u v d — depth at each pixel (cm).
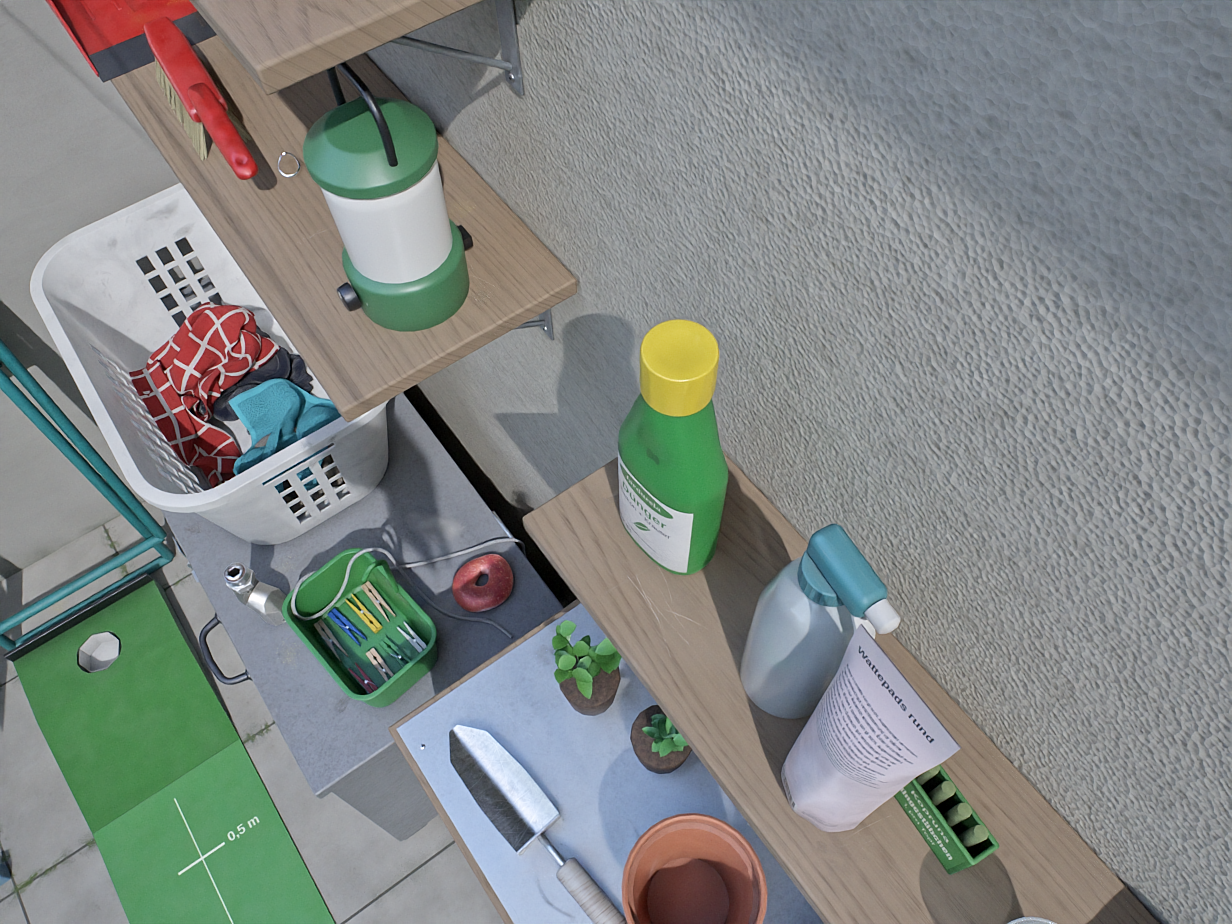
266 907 168.3
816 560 50.7
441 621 140.9
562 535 73.6
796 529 74.1
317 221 88.6
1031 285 40.4
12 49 131.4
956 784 63.5
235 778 179.9
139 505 184.2
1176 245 33.7
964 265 43.1
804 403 62.4
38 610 184.2
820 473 65.8
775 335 60.8
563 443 119.7
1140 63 31.2
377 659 136.7
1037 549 49.8
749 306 61.6
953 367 47.6
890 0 38.6
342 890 170.0
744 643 68.9
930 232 43.8
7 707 188.3
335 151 67.6
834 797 54.3
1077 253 37.5
